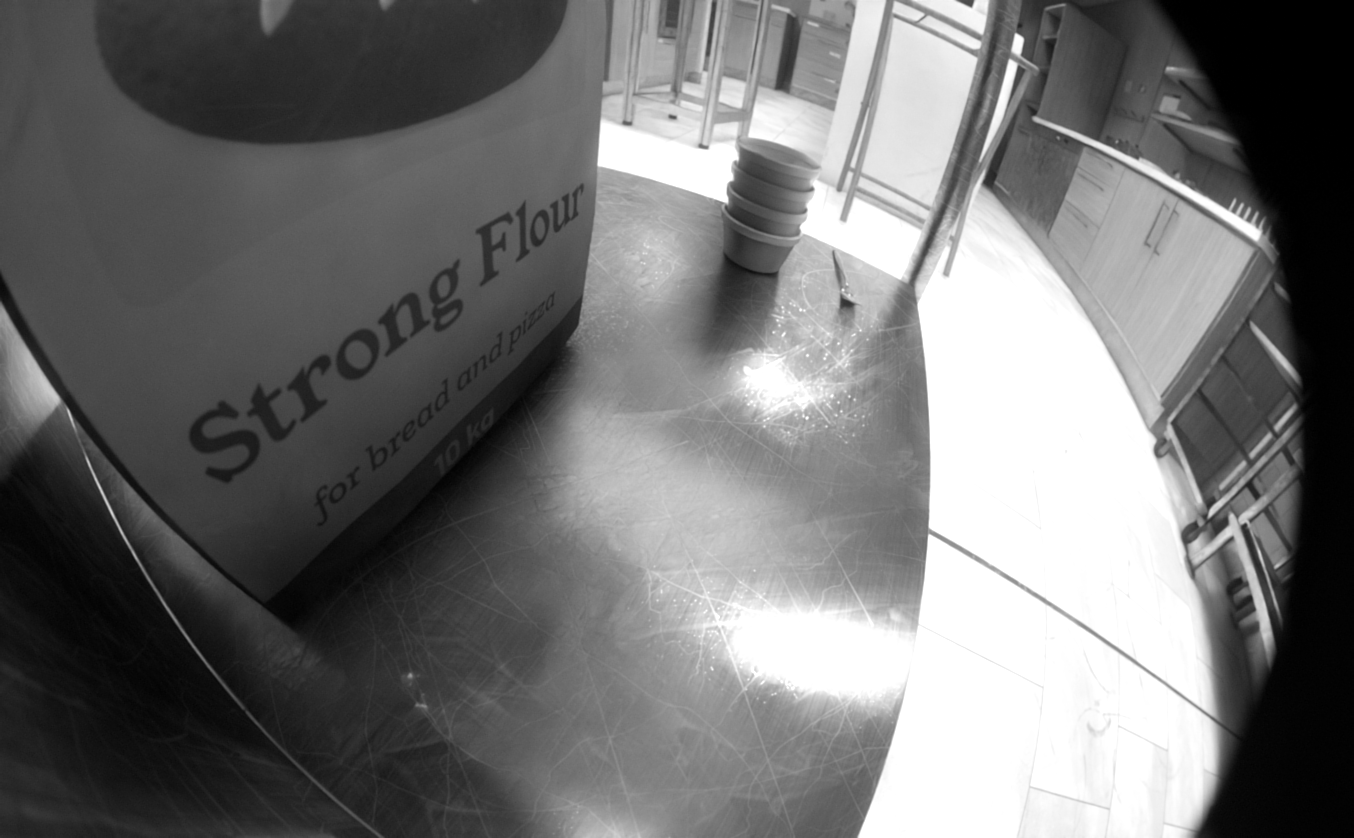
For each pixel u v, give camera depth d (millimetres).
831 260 501
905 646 217
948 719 357
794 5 2892
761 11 1162
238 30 67
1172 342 571
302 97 94
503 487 284
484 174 176
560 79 183
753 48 1301
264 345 130
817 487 289
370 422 192
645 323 387
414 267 171
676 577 251
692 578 250
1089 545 480
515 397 307
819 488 289
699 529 269
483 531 265
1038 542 496
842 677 210
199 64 65
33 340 67
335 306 147
